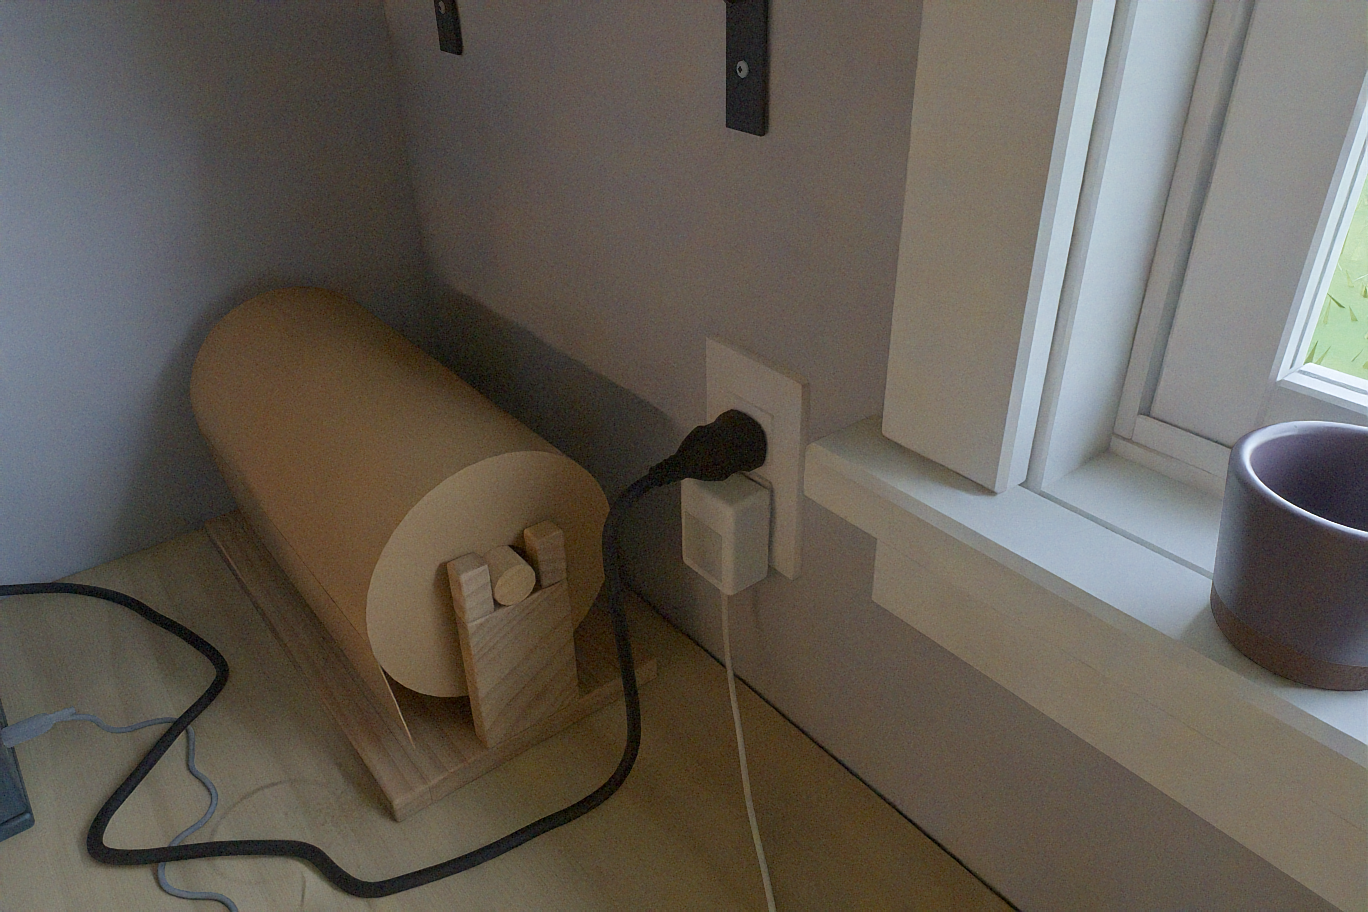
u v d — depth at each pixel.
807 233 0.435
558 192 0.590
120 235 0.646
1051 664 0.388
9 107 0.585
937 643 0.458
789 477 0.496
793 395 0.473
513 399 0.740
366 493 0.493
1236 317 0.352
